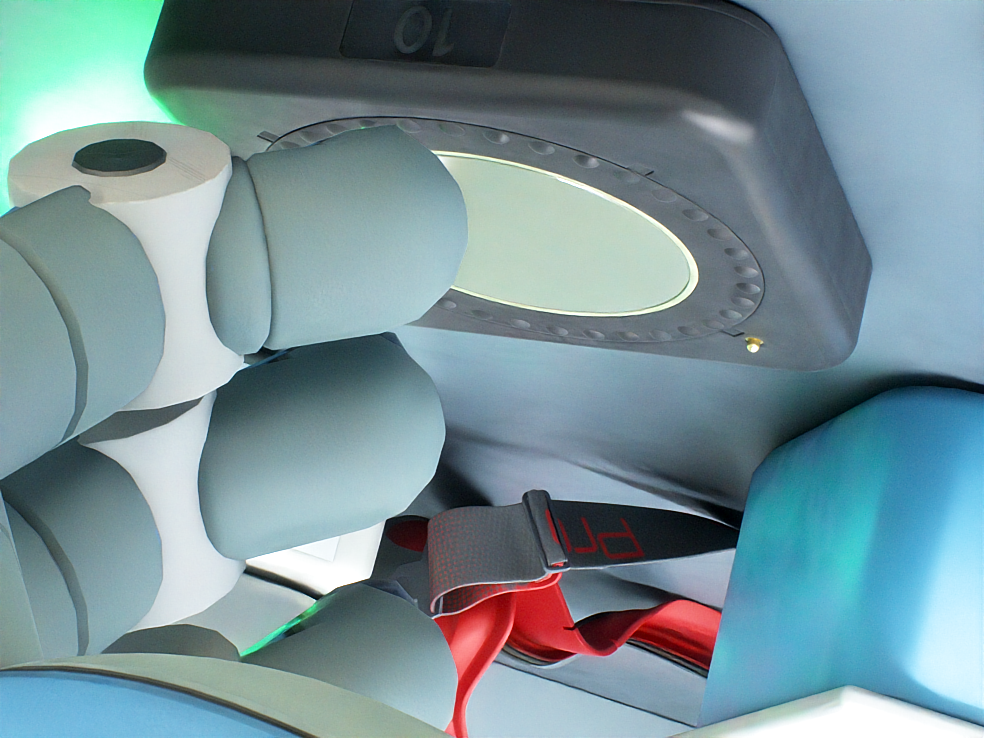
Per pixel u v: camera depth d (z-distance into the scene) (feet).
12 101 1.431
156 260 0.864
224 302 0.881
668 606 2.090
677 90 1.090
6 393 0.802
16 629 0.639
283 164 0.891
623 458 1.779
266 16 1.173
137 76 1.352
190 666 0.542
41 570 0.890
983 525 1.439
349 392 0.965
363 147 0.901
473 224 1.260
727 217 1.174
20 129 1.469
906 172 1.228
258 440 0.954
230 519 0.957
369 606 1.005
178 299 0.874
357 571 1.723
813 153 1.193
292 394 0.962
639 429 1.709
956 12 1.069
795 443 1.614
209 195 0.870
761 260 1.213
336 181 0.890
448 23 1.140
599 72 1.104
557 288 1.315
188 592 0.964
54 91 1.401
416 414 0.976
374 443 0.965
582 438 1.759
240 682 0.536
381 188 0.892
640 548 1.784
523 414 1.741
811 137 1.186
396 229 0.892
